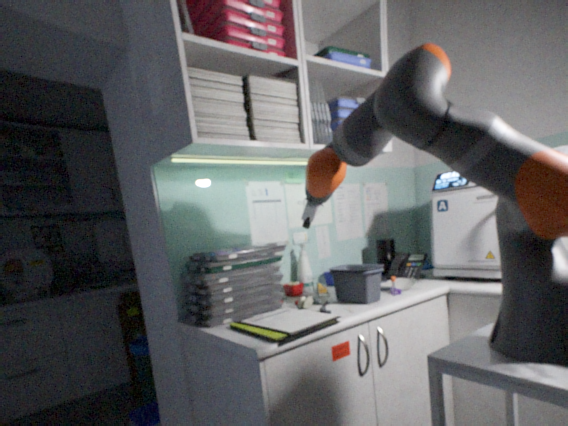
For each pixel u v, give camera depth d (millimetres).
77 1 1282
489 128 838
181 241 1504
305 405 1188
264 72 1374
